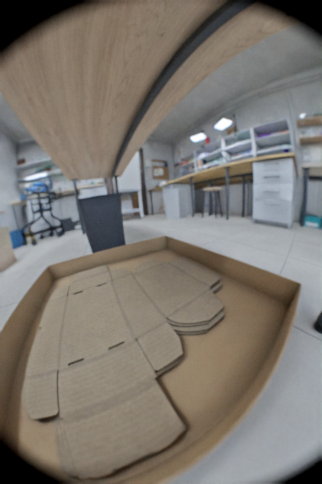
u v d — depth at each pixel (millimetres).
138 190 2457
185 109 1756
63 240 1169
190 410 72
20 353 86
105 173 1183
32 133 238
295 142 966
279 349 85
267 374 65
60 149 469
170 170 3569
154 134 2743
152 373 114
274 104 884
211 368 121
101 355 131
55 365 94
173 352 144
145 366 123
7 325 88
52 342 129
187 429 51
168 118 2065
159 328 187
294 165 811
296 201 1295
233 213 2385
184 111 1823
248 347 138
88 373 100
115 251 482
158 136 2877
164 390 98
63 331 157
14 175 1199
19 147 1096
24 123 163
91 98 226
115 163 954
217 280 308
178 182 2322
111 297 266
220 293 274
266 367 83
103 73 140
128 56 105
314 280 234
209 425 52
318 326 112
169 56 121
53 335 143
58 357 108
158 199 3628
